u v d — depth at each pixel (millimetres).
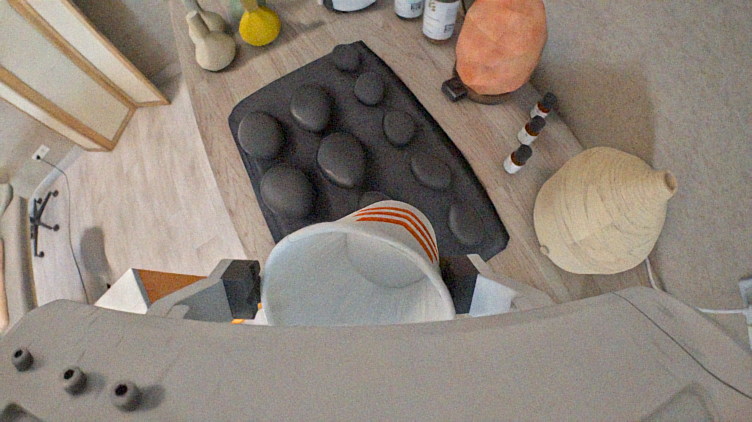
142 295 351
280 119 430
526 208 389
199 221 1366
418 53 469
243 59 492
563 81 389
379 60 453
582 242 272
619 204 233
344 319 138
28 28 611
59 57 890
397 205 145
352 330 58
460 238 352
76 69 1038
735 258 189
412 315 135
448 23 423
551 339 51
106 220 1407
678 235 290
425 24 444
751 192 148
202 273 1295
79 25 795
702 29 136
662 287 349
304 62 477
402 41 479
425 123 417
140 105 1588
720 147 179
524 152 350
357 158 374
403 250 83
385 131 395
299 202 364
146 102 1558
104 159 1530
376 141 413
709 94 168
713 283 234
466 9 488
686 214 265
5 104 802
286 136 421
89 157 1553
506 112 431
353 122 422
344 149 377
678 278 307
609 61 287
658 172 202
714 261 228
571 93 387
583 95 366
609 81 306
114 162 1513
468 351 51
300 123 399
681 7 145
